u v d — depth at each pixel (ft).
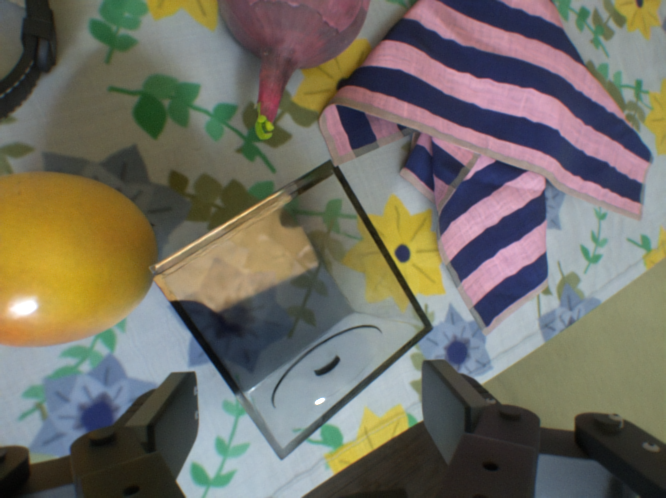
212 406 0.684
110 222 0.472
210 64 0.713
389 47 0.789
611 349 2.313
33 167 0.610
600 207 1.054
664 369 2.085
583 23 1.068
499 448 0.235
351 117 0.801
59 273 0.421
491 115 0.866
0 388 0.583
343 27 0.616
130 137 0.660
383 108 0.766
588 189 1.018
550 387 2.865
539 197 0.900
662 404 2.169
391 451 3.928
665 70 1.188
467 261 0.885
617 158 1.043
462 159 0.819
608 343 2.315
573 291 1.004
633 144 1.067
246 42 0.633
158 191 0.671
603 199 1.045
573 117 0.932
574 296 1.005
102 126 0.646
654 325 2.042
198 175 0.695
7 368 0.587
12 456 0.266
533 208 0.896
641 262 1.105
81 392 0.618
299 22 0.582
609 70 1.097
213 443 0.682
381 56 0.787
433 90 0.817
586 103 0.953
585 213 1.033
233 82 0.727
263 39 0.604
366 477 3.820
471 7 0.855
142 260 0.513
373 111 0.758
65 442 0.608
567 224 1.008
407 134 0.831
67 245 0.426
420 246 0.849
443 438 0.383
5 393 0.584
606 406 2.500
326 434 0.754
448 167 0.806
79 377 0.619
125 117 0.659
